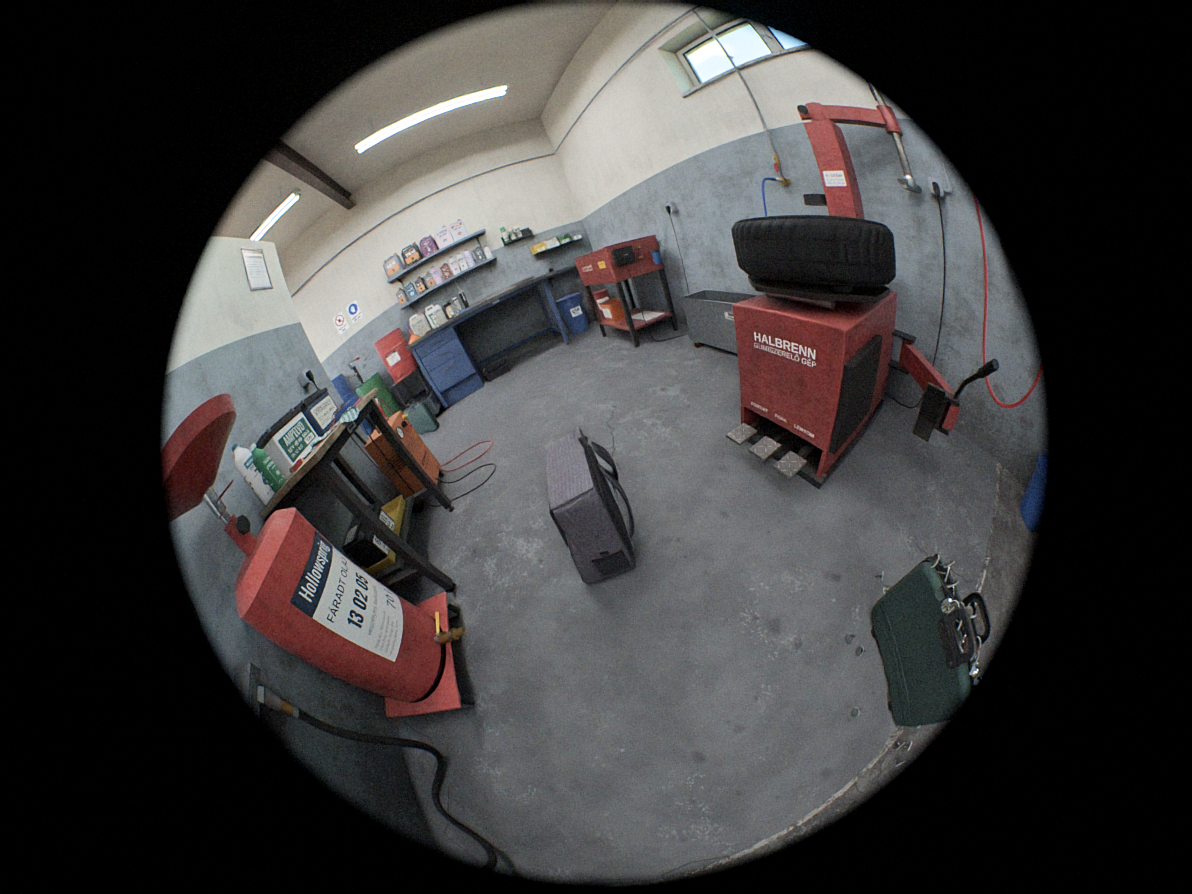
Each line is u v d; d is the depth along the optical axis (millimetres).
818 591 580
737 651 557
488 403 2569
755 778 238
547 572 962
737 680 492
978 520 320
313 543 393
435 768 340
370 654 393
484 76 766
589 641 714
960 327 416
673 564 844
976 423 461
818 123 327
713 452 1172
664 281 2225
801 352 684
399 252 2306
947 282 383
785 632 539
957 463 522
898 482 669
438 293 2813
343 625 360
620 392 1859
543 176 2533
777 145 694
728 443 1182
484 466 1685
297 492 526
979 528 301
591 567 796
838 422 660
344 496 624
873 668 316
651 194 1794
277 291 648
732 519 894
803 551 697
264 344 582
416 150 1527
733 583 720
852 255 402
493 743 457
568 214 2954
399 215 2043
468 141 1839
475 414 2467
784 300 766
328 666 282
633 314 2773
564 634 751
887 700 212
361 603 448
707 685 511
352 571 491
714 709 449
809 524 754
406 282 2546
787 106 427
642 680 577
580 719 514
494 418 2225
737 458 1098
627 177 1850
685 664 580
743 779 249
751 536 816
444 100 802
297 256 1472
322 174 764
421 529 1380
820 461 796
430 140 1483
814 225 414
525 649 731
